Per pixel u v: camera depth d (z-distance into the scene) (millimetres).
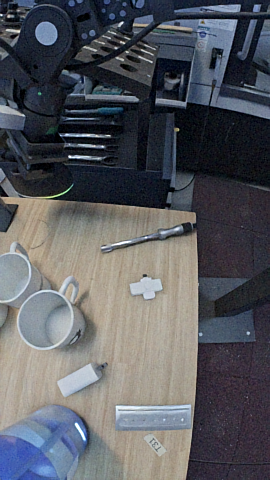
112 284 381
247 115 1160
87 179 701
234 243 1406
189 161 1611
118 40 504
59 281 384
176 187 1687
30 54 162
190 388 293
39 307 309
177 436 257
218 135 1348
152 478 223
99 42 451
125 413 267
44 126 255
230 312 1006
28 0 2957
